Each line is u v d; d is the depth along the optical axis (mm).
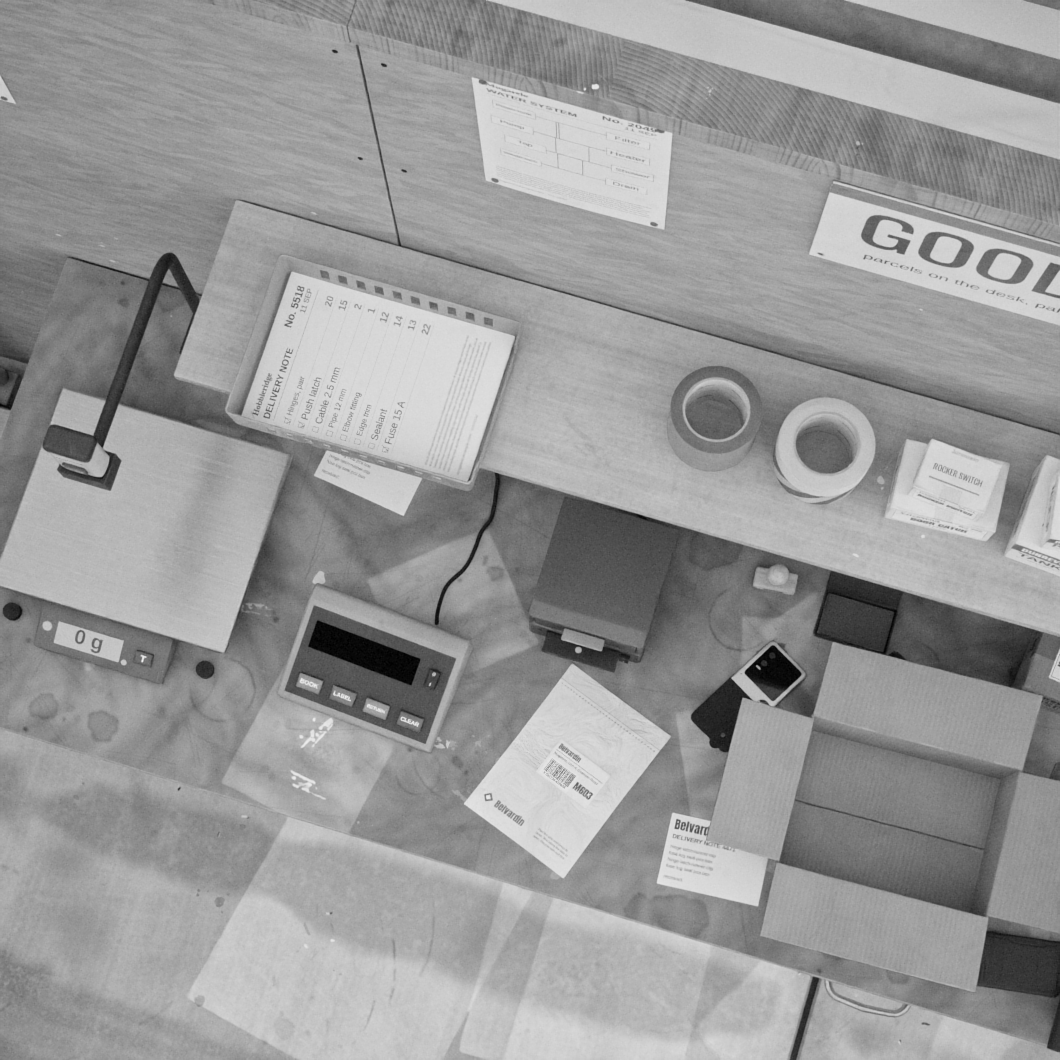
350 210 2783
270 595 3291
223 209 2938
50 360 3369
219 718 3254
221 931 4077
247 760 3241
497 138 2386
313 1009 4046
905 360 2705
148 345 3373
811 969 3173
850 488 2728
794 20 2539
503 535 3308
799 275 2526
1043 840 3053
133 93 2601
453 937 4072
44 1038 4039
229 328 2835
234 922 4080
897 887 3191
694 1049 4027
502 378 2815
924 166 2155
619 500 2785
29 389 3360
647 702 3255
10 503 3323
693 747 3240
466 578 3295
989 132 2963
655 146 2276
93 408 3291
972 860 3199
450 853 3211
